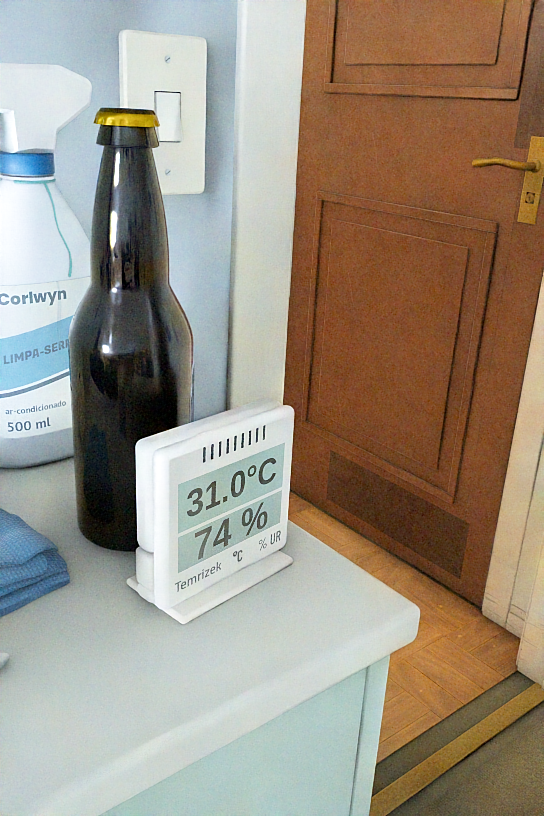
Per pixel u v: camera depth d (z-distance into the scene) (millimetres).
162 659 347
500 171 1600
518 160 1562
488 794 1378
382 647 381
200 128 631
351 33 1834
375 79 1813
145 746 301
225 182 672
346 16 1845
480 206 1655
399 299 1882
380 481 2075
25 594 379
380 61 1782
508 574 1778
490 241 1641
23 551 386
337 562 427
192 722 314
